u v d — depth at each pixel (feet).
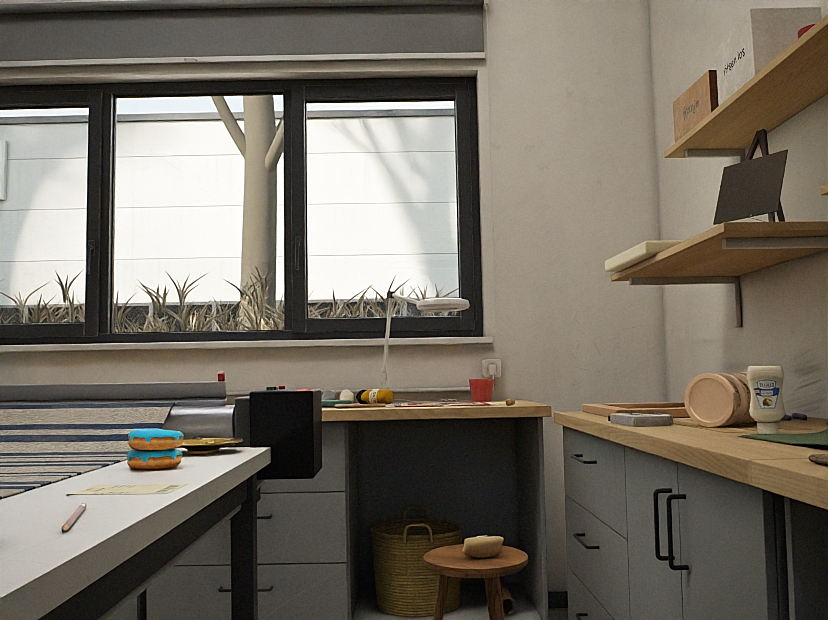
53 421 6.053
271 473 5.998
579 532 8.320
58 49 11.675
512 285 11.542
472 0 11.694
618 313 11.529
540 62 11.818
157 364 11.383
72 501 3.478
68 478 4.292
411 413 9.305
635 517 6.288
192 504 3.753
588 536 7.913
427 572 9.635
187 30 11.723
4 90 11.964
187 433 6.203
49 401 6.416
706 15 9.678
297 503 9.286
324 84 12.034
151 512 3.168
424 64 11.792
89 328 11.617
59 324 11.616
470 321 11.699
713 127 7.901
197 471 4.535
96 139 11.847
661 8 11.325
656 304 11.547
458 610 9.858
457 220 11.937
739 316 8.863
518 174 11.676
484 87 11.776
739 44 7.137
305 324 11.668
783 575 4.002
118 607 3.194
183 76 11.818
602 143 11.730
